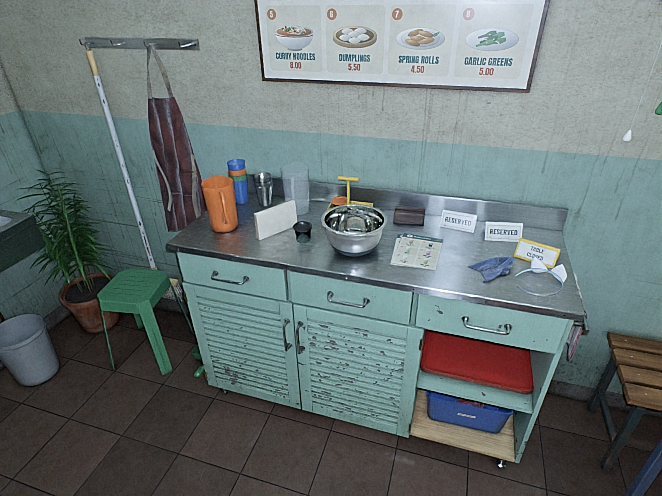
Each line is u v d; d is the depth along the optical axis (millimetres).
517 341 1349
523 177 1569
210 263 1591
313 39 1524
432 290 1332
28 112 2145
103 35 1792
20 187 2217
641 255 1585
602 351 1850
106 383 2170
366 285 1418
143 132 1991
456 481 1712
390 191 1742
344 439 1879
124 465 1797
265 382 1877
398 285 1363
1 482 1746
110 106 1971
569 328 1288
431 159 1639
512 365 1667
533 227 1637
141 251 2432
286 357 1741
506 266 1382
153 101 1827
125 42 1773
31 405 2064
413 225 1673
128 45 1776
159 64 1731
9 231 1812
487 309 1321
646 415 1951
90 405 2058
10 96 2102
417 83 1494
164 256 2395
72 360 2308
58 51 1902
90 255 2313
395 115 1594
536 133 1478
